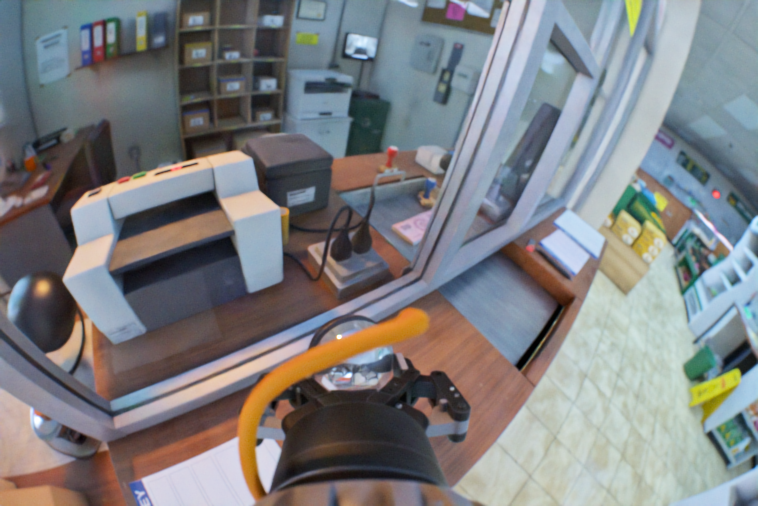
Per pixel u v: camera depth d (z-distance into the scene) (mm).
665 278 2953
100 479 194
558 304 592
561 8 176
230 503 184
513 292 593
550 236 734
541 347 455
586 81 380
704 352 1313
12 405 160
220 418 255
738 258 1655
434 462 86
